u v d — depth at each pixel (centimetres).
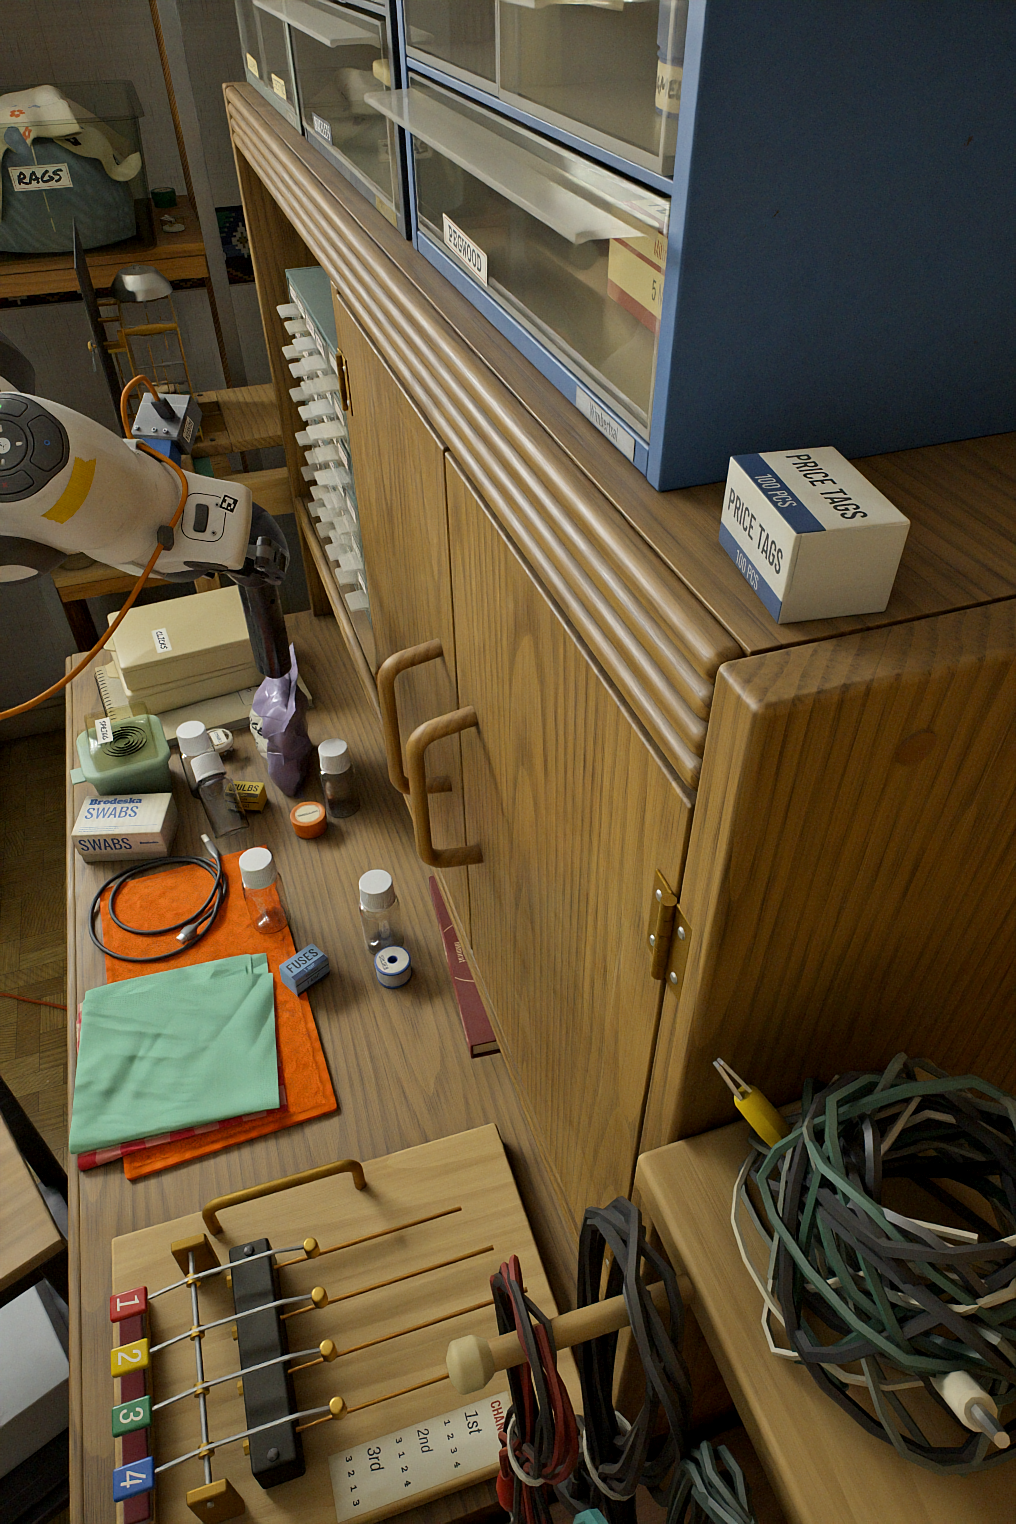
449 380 42.0
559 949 46.0
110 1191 77.4
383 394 56.2
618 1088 41.6
